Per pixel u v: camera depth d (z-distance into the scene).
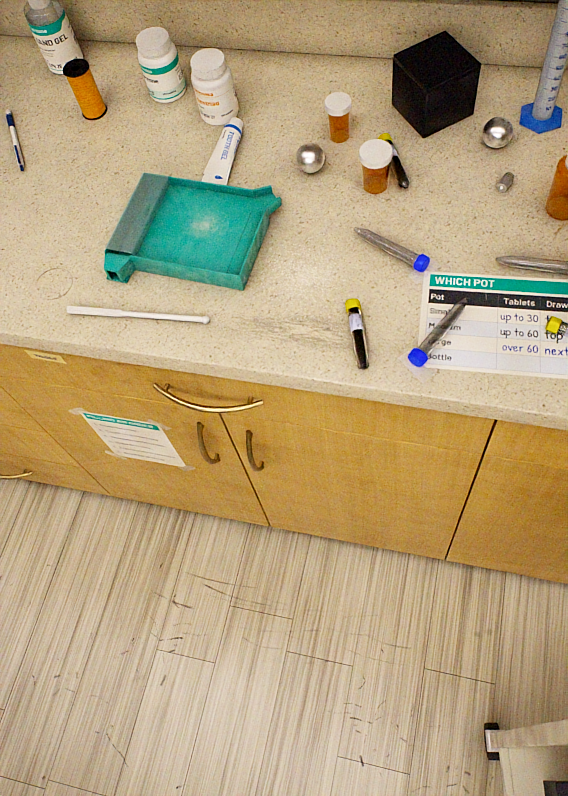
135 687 1.637
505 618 1.620
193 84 1.086
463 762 1.500
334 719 1.563
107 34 1.247
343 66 1.170
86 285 1.022
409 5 1.076
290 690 1.599
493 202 1.012
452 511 1.294
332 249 1.004
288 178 1.073
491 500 1.199
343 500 1.378
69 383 1.150
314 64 1.180
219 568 1.741
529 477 1.076
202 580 1.732
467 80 1.024
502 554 1.464
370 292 0.965
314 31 1.151
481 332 0.918
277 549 1.747
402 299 0.954
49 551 1.807
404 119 1.102
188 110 1.162
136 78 1.211
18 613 1.744
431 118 1.051
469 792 1.475
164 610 1.709
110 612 1.721
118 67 1.229
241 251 0.995
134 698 1.627
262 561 1.738
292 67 1.182
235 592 1.711
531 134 1.061
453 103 1.048
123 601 1.730
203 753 1.560
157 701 1.619
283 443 1.177
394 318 0.942
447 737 1.524
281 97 1.153
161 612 1.708
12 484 1.902
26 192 1.117
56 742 1.602
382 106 1.120
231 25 1.176
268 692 1.602
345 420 1.039
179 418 1.181
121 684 1.643
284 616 1.674
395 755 1.520
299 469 1.274
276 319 0.961
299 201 1.050
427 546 1.534
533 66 1.120
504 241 0.979
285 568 1.724
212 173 1.081
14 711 1.642
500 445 0.998
